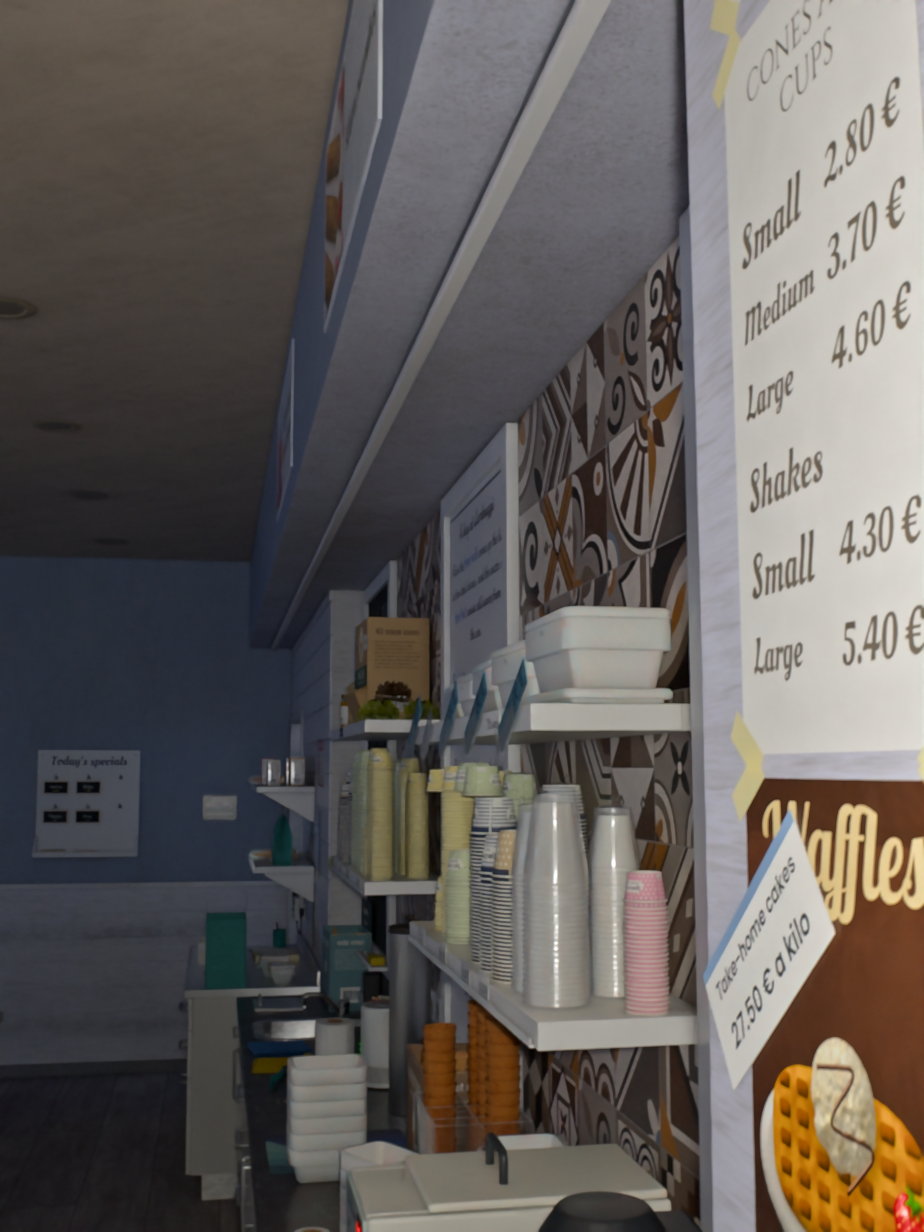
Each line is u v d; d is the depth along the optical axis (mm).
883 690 598
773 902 707
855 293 631
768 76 737
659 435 1971
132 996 8034
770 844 717
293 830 8283
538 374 2580
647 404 2029
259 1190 2930
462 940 2415
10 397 4707
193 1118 5658
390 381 2625
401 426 2972
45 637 8194
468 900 2426
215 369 4388
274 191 3029
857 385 628
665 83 1476
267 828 8305
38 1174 5981
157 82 2539
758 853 733
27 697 8132
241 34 2373
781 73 720
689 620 1758
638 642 1777
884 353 603
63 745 8138
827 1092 643
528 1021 1718
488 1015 2550
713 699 806
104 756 8160
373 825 3683
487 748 3127
